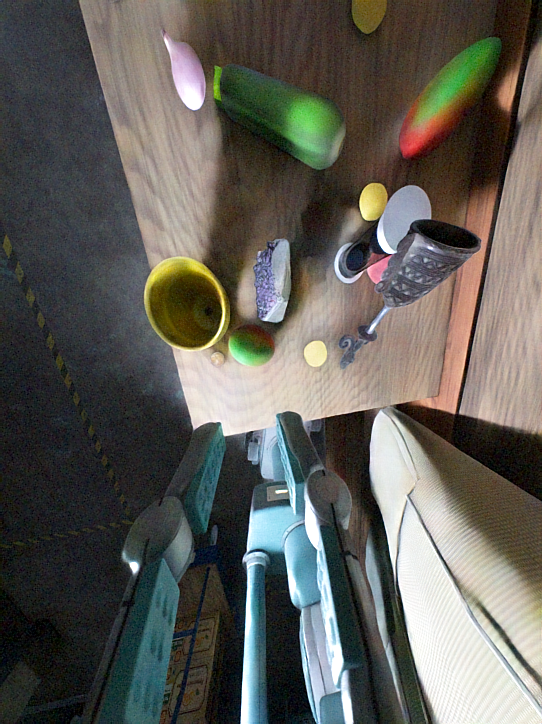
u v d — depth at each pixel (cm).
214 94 20.8
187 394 31.8
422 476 27.5
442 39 22.4
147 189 23.8
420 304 31.1
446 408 35.2
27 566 148.7
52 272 96.2
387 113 23.8
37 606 162.2
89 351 108.4
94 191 88.9
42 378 110.2
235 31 20.7
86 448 125.0
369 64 22.4
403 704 33.3
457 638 17.6
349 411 35.6
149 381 116.3
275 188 25.0
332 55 21.9
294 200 25.5
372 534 58.2
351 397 34.8
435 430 38.2
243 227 25.9
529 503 20.5
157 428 125.6
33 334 103.4
